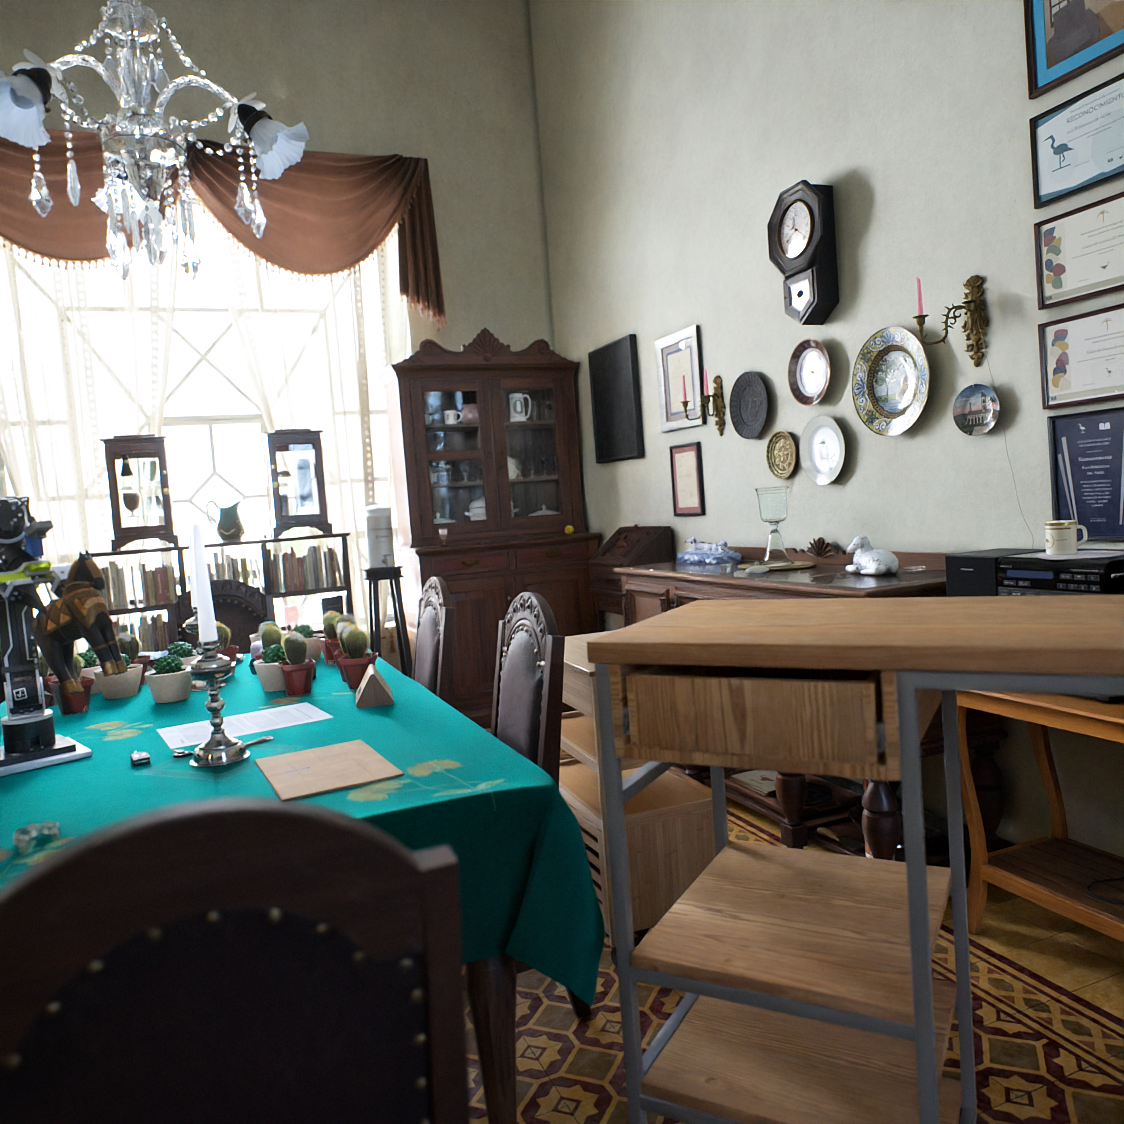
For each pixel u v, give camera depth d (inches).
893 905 60.09
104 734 81.77
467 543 195.08
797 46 125.95
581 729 105.90
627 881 56.67
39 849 52.46
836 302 122.82
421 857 31.11
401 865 30.11
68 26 177.82
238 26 189.67
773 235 128.48
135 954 27.35
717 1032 61.74
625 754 55.32
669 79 158.13
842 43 117.68
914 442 112.49
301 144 76.93
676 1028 62.66
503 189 212.83
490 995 59.08
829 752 48.92
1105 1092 67.21
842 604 63.79
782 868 67.24
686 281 159.15
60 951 26.36
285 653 94.05
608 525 199.13
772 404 139.09
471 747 67.75
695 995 66.42
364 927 29.98
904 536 115.60
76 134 172.26
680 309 161.95
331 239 190.46
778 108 131.07
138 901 26.98
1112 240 85.88
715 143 146.82
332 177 190.05
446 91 206.94
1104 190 86.66
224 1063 29.10
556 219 210.07
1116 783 91.29
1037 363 95.23
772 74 131.62
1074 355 90.65
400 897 30.30
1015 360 97.71
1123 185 84.89
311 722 80.31
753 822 126.78
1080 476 91.27
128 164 73.10
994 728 102.01
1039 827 100.48
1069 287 90.54
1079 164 88.31
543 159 213.92
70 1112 27.38
